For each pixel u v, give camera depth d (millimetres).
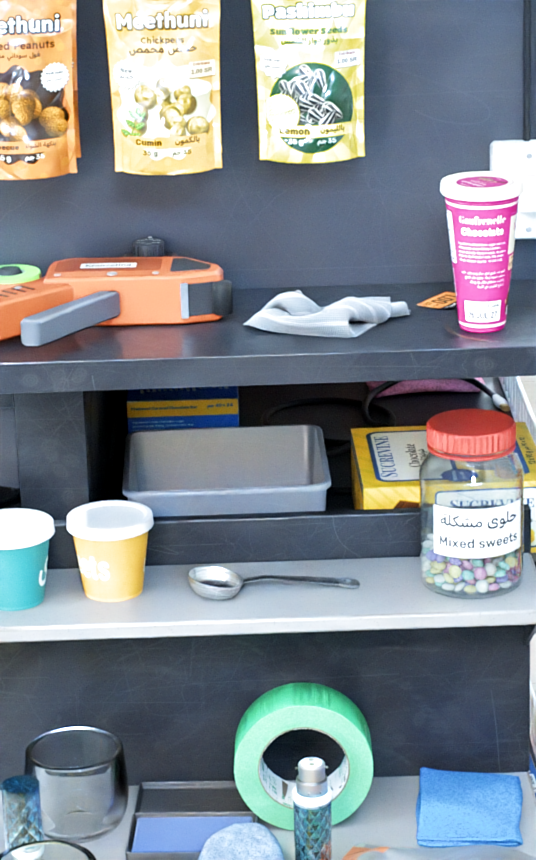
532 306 1956
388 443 2259
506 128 1996
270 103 1913
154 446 2312
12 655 2129
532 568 2071
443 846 2048
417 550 2106
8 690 2139
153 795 2149
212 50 1877
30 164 1882
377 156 2001
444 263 2031
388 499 2151
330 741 2162
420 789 2126
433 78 1981
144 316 1929
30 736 2154
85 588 2037
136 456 2309
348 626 1986
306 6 1893
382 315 1915
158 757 2164
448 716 2157
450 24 1967
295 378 1854
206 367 1850
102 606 2018
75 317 1878
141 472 2317
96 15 1958
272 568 2088
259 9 1895
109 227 2015
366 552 2105
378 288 2021
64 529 2092
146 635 1984
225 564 2100
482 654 2139
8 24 1864
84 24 1961
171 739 2158
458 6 1963
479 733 2163
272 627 1985
